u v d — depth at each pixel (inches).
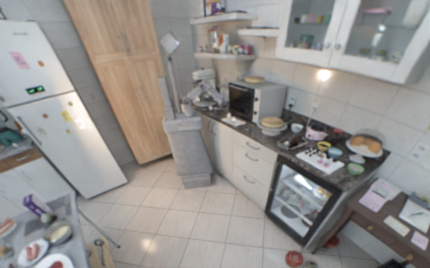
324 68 46.85
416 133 38.04
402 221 39.60
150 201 87.69
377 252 64.23
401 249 38.17
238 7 55.12
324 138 57.10
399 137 41.52
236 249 69.81
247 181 76.83
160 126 93.04
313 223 54.81
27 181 68.46
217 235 74.15
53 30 54.96
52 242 33.45
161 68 73.69
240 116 69.43
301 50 39.82
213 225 77.58
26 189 70.05
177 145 74.45
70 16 49.44
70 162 71.26
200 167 84.98
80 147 70.01
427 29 22.87
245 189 81.85
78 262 32.93
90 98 76.95
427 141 37.00
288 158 49.59
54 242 33.62
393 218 40.10
